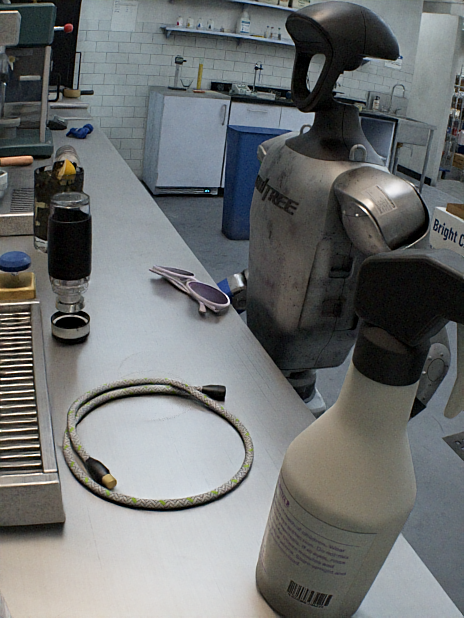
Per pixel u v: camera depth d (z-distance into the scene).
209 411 0.526
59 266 0.556
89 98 4.358
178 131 4.183
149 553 0.360
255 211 0.699
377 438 0.261
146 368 0.579
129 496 0.401
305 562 0.289
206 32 4.220
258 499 0.426
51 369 0.551
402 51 5.136
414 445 1.909
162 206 4.201
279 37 4.559
